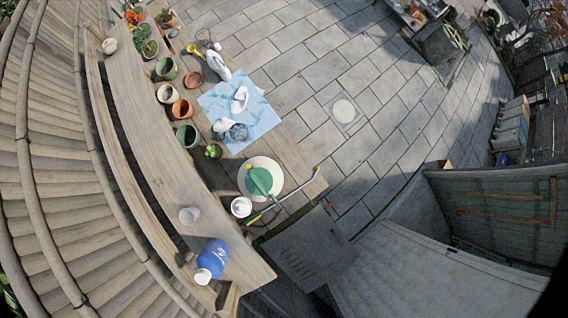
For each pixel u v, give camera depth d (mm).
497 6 3005
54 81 407
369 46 2088
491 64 2187
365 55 2057
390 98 1946
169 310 336
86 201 360
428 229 1609
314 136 1854
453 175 1261
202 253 357
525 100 1271
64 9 532
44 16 359
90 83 411
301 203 925
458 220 1388
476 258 465
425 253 848
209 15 2168
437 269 650
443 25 1591
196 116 1016
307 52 2046
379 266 1088
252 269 441
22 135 199
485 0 2791
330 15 2178
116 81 559
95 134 573
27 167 189
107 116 434
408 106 1931
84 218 318
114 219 431
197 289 316
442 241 1552
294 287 1254
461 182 1217
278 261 878
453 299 375
